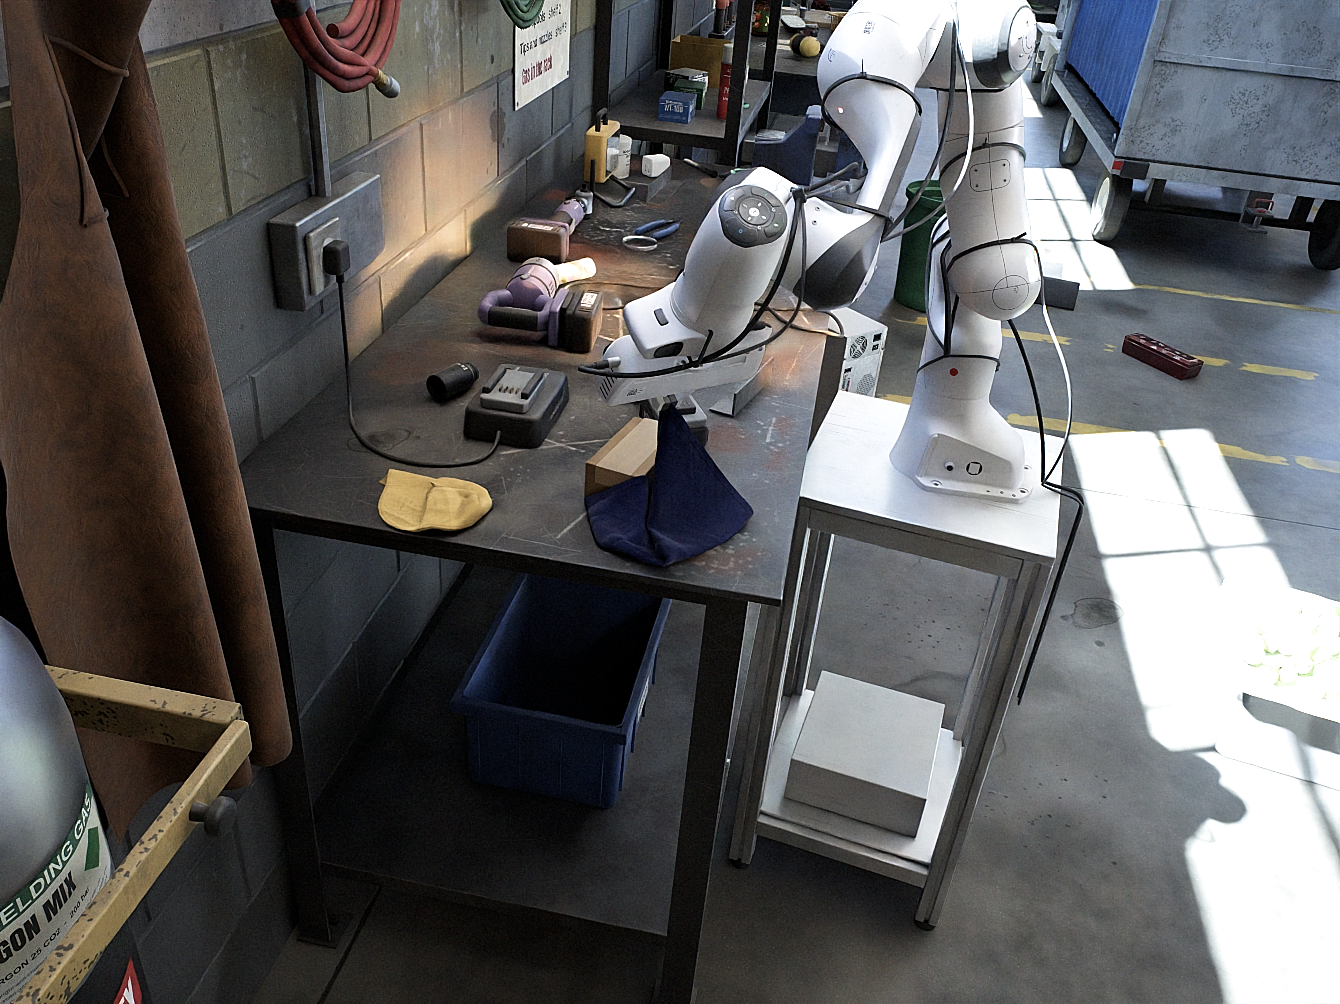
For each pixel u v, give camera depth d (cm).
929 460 163.1
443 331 180.7
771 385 172.8
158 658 118.4
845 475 165.1
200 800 77.7
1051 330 145.2
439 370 167.8
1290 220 550.1
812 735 198.2
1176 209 556.4
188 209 120.5
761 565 129.3
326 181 146.2
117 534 108.4
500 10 208.9
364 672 195.8
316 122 141.8
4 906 65.4
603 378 119.5
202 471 115.1
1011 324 151.7
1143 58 487.3
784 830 193.3
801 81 423.2
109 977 77.6
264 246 137.7
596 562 127.1
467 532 130.4
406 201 179.8
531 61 231.3
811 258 110.3
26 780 65.6
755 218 103.3
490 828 180.4
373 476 139.6
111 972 77.9
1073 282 475.1
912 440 164.9
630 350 117.0
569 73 263.9
